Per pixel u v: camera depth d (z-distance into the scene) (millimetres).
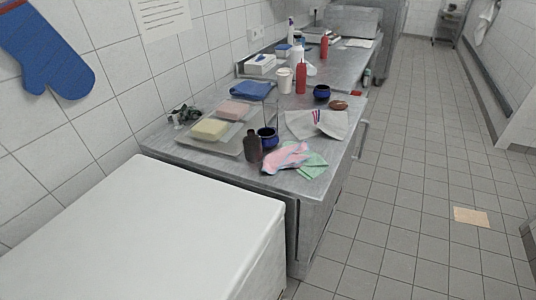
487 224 1594
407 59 4390
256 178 847
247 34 1582
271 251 796
